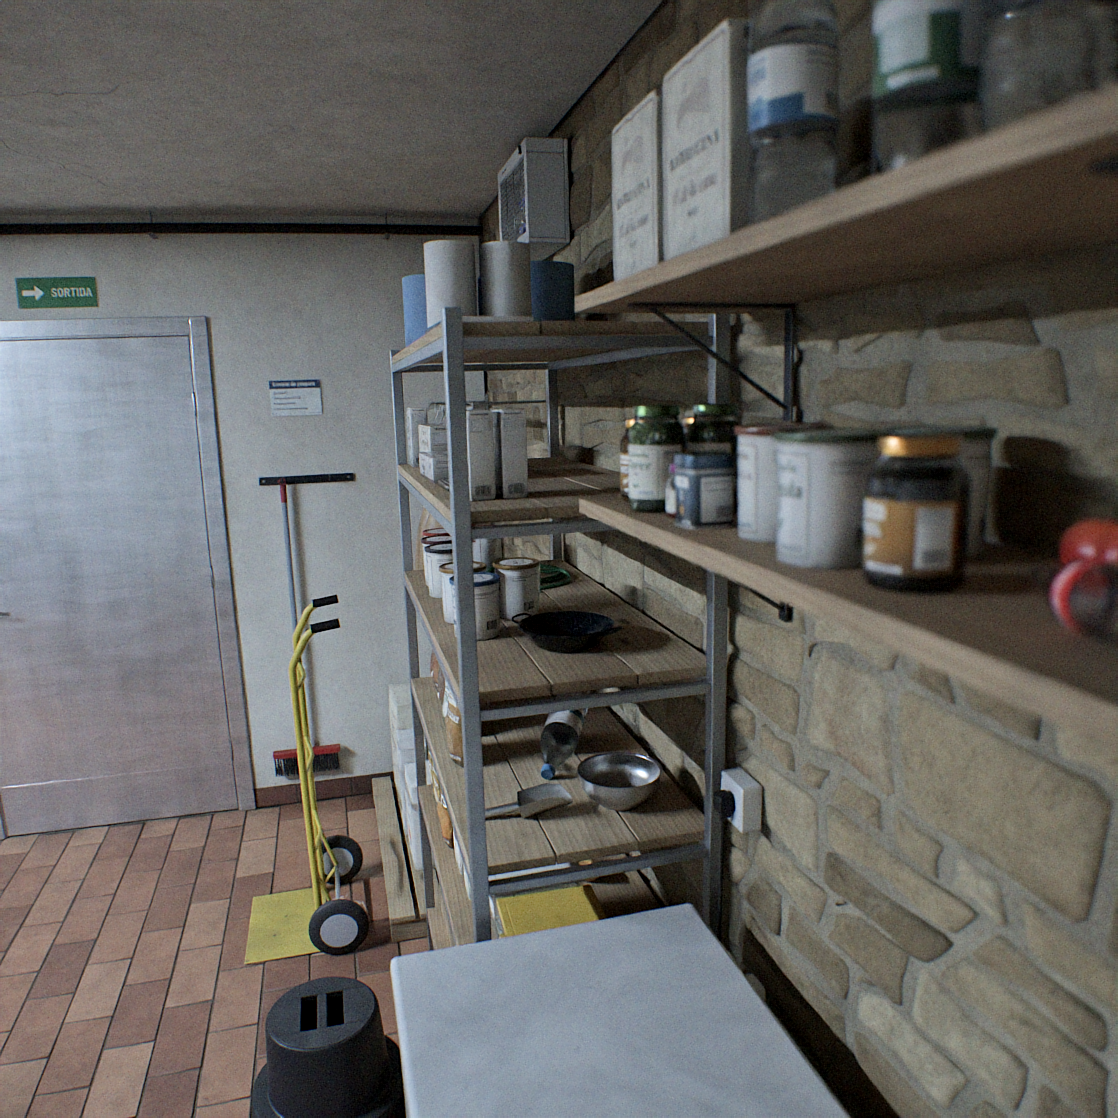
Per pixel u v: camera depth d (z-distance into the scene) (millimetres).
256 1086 2014
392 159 2720
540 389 2862
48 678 3553
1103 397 785
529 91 2138
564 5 1653
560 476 2007
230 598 3684
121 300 3374
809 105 799
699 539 986
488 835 1674
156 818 3779
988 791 955
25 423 3358
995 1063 966
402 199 3282
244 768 3832
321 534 3754
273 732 3854
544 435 2889
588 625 1822
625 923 1542
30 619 3493
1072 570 566
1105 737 448
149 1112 2167
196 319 3449
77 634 3554
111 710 3645
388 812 3620
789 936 1450
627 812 1754
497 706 1497
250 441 3605
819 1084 1154
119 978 2707
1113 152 449
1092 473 793
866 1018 1234
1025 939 928
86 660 3582
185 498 3574
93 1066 2326
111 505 3501
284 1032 1928
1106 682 478
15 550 3431
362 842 3570
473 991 1370
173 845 3559
